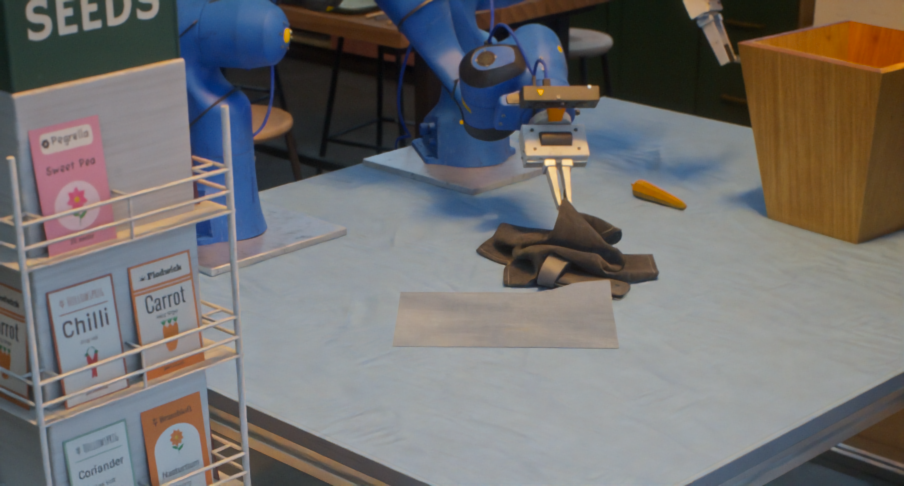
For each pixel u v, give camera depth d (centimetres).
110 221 173.7
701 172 323.5
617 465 210.5
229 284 271.0
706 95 629.8
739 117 622.8
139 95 172.9
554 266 264.2
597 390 231.3
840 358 240.3
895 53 293.1
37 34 162.7
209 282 272.0
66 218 169.7
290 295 266.1
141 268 179.9
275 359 242.7
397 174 324.5
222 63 275.4
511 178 317.5
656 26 635.5
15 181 162.1
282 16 272.6
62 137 167.6
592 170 325.5
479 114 286.5
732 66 617.7
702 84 629.5
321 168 554.6
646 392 230.5
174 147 178.2
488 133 290.2
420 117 442.0
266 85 747.7
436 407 226.9
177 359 183.5
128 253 178.2
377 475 213.2
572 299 261.6
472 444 216.5
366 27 421.0
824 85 274.6
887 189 282.2
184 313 184.9
